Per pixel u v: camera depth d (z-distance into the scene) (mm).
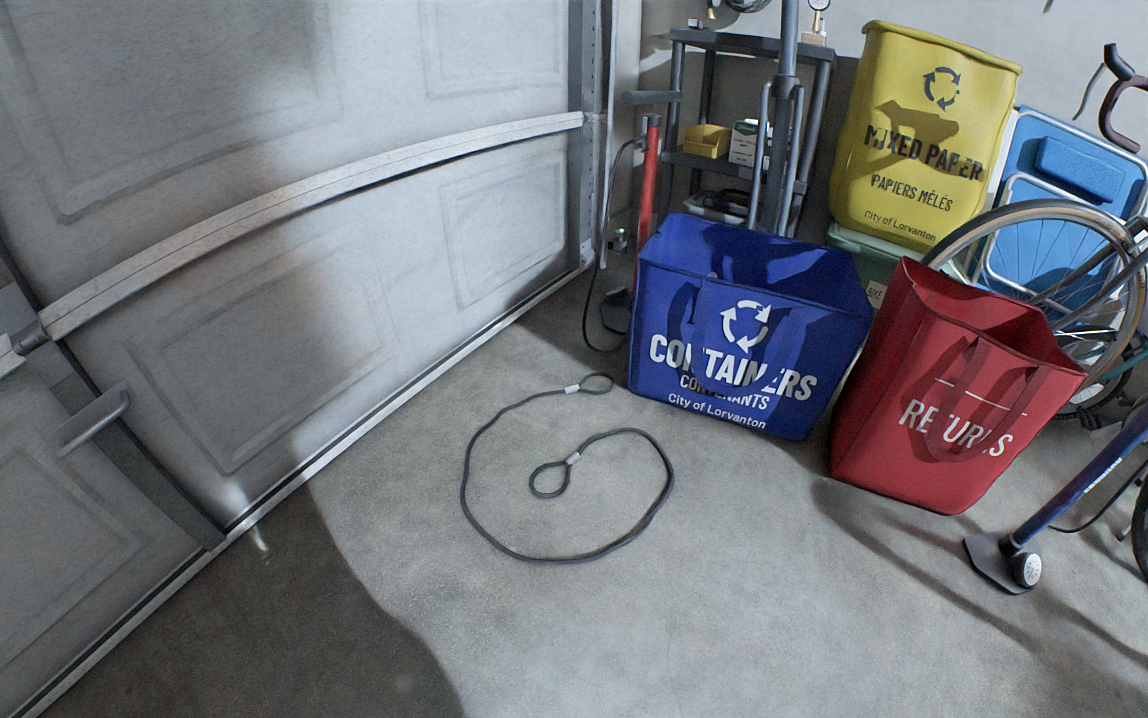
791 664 503
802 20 943
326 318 734
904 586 572
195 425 545
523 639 558
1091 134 564
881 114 802
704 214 1217
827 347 682
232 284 544
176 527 544
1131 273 380
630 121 1438
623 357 1098
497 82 840
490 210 1016
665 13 1160
